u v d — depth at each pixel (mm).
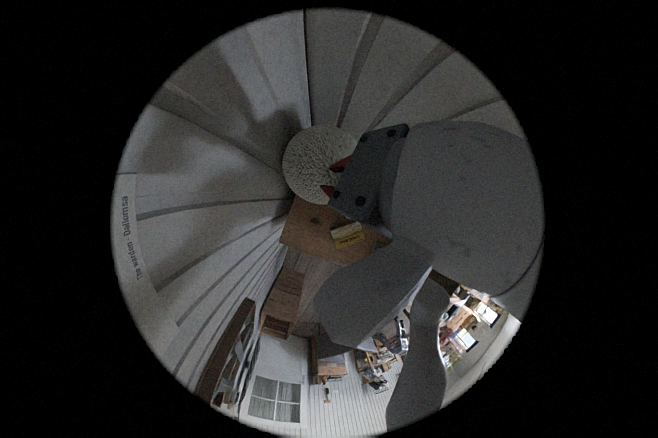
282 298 962
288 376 936
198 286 104
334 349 1114
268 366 987
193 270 94
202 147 63
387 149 54
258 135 137
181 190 59
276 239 637
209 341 112
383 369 1192
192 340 63
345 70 96
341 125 275
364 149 70
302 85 139
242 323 242
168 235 52
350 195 69
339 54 64
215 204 120
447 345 1617
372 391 833
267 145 175
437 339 115
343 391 866
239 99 65
